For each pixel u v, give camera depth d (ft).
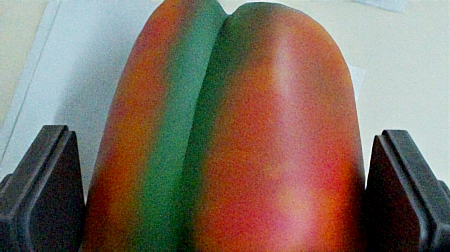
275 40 0.435
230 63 0.436
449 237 0.328
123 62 0.655
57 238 0.398
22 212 0.340
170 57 0.451
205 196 0.398
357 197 0.429
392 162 0.396
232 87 0.421
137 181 0.419
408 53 0.648
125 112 0.443
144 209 0.415
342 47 0.651
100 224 0.435
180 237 0.413
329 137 0.417
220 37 0.466
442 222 0.327
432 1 0.654
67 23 0.662
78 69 0.656
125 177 0.423
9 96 0.655
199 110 0.433
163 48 0.455
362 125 0.641
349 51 0.650
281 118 0.408
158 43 0.460
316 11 0.656
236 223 0.386
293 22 0.451
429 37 0.649
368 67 0.647
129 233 0.419
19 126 0.651
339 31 0.653
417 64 0.646
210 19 0.472
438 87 0.643
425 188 0.359
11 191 0.352
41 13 0.664
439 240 0.329
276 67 0.423
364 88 0.645
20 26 0.663
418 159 0.391
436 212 0.336
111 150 0.441
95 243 0.440
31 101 0.653
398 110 0.641
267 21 0.446
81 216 0.465
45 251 0.371
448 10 0.652
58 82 0.655
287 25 0.446
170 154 0.422
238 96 0.416
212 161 0.402
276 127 0.405
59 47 0.659
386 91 0.644
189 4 0.474
